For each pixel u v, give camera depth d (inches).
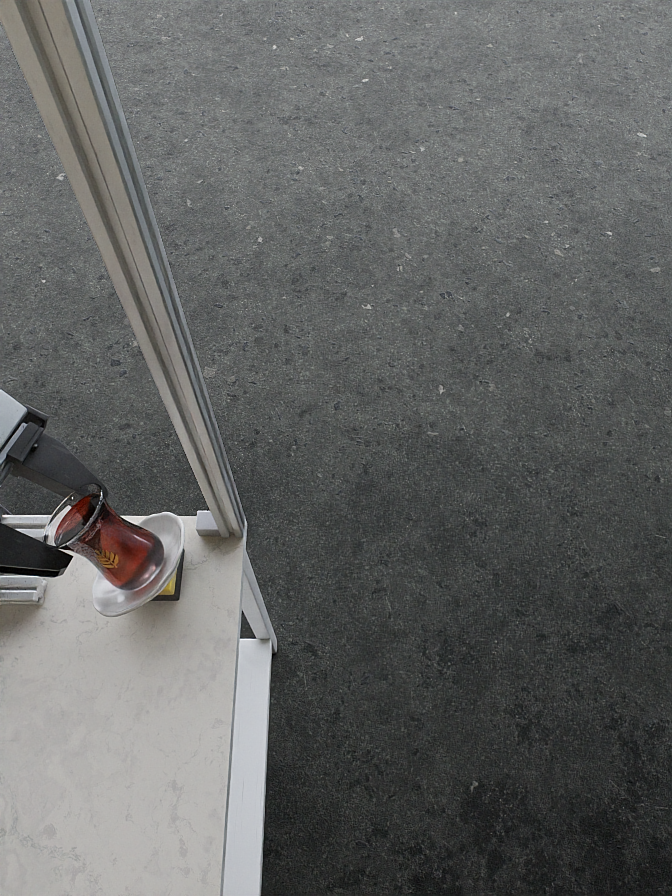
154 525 23.22
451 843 58.41
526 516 72.68
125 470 73.73
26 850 27.30
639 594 69.09
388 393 79.32
